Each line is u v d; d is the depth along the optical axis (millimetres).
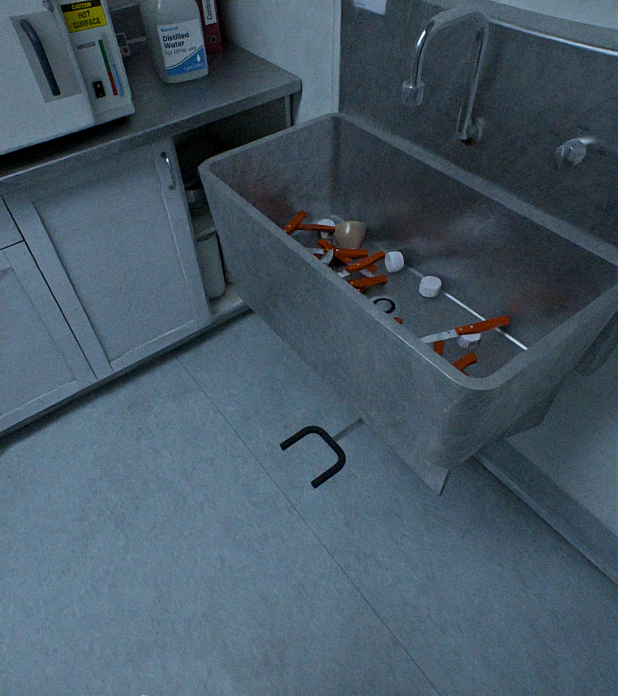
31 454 1790
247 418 1860
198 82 1570
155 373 2011
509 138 1026
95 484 1709
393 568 1510
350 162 1408
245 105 1512
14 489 1706
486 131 1060
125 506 1656
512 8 969
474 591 1465
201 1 1600
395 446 1163
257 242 1135
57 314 1584
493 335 1223
